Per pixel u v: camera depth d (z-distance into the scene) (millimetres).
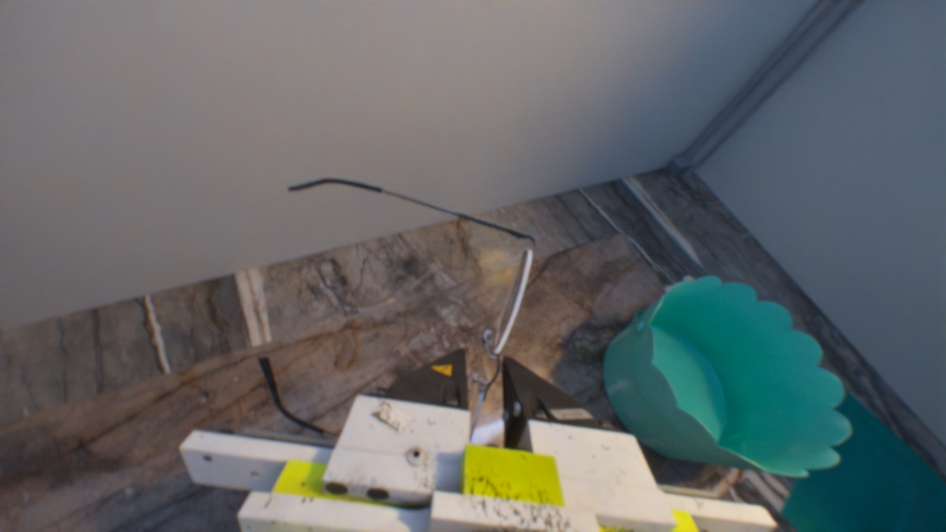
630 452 120
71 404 329
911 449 429
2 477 296
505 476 92
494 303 446
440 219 491
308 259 440
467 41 282
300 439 117
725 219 588
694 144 595
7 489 293
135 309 380
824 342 491
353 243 459
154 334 370
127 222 302
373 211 419
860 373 474
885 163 415
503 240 499
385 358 392
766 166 530
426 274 454
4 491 292
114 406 333
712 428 402
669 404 302
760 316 371
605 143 489
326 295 420
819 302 516
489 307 442
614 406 393
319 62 252
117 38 199
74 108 219
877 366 475
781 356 365
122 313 376
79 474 304
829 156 460
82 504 295
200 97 241
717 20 370
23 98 205
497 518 83
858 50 410
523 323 437
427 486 96
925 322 422
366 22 241
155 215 307
